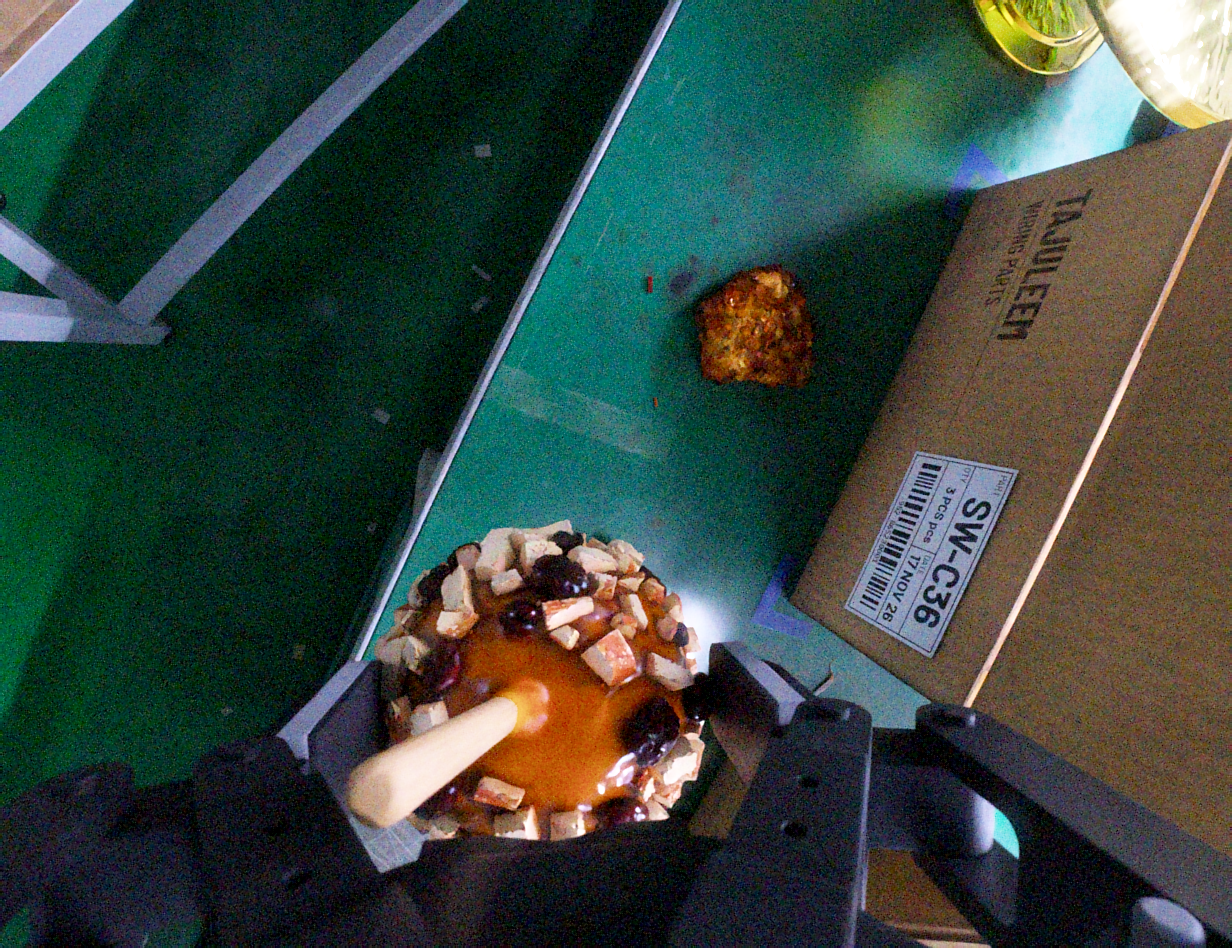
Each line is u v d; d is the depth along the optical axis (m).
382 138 0.899
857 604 0.307
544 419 0.283
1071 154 0.363
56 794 0.064
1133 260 0.241
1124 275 0.242
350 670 0.111
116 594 0.907
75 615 0.893
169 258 0.729
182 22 0.779
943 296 0.336
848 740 0.079
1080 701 0.186
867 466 0.341
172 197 0.822
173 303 0.852
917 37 0.307
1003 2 0.311
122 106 0.777
